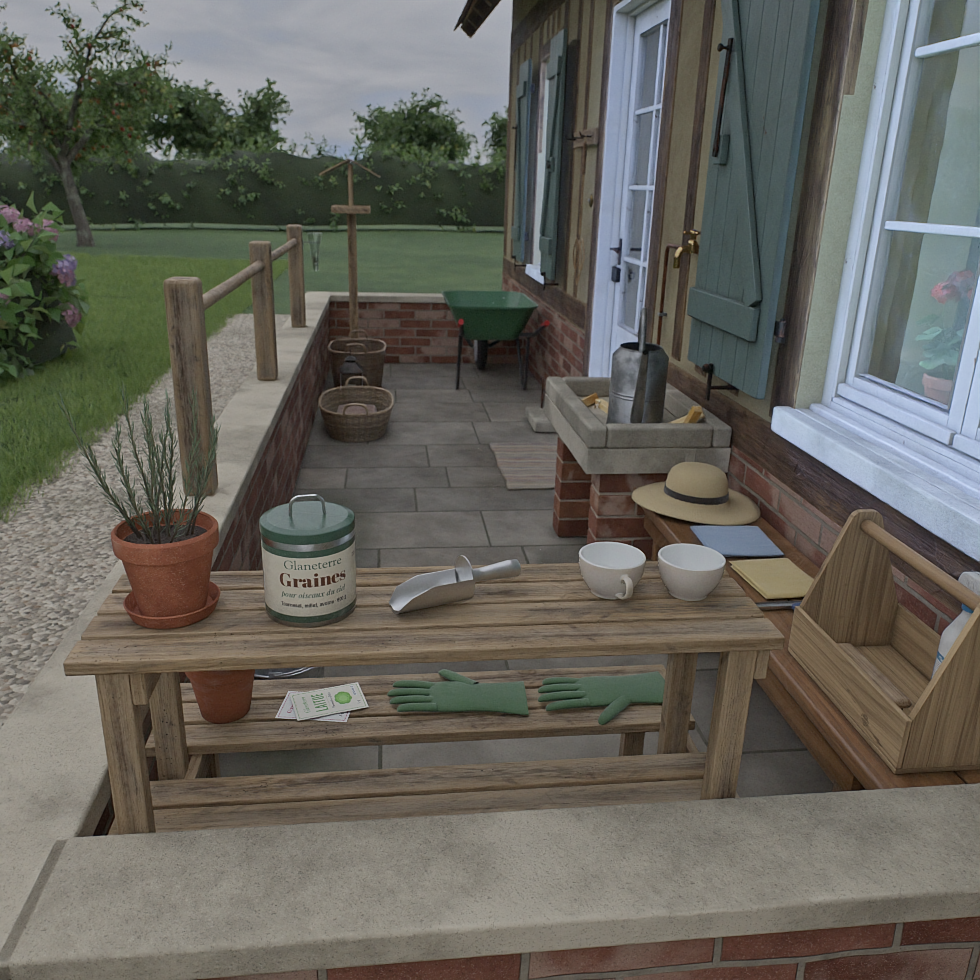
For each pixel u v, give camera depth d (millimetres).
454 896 1006
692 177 2989
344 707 1438
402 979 998
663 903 1006
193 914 970
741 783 1994
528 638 1088
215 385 5663
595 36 4341
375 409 4874
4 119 13704
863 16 1959
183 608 1089
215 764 1537
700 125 2908
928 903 1039
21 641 2506
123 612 1126
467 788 1265
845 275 2140
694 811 1157
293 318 4832
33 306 5706
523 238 6212
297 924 962
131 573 1062
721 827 1129
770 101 2195
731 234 2450
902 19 1913
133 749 1063
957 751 1336
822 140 2100
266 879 1022
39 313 5770
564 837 1103
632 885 1030
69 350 6264
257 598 1169
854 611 1666
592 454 2617
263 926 958
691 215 3003
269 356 3511
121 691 1034
